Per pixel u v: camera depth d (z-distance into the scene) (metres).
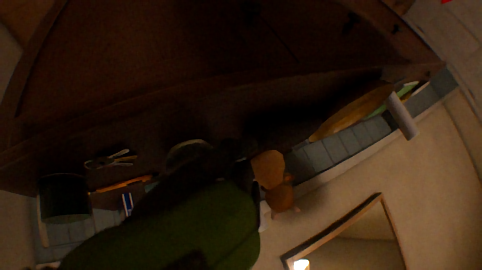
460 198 0.699
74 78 0.174
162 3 0.265
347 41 0.283
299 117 0.271
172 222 0.068
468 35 0.681
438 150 0.824
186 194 0.084
